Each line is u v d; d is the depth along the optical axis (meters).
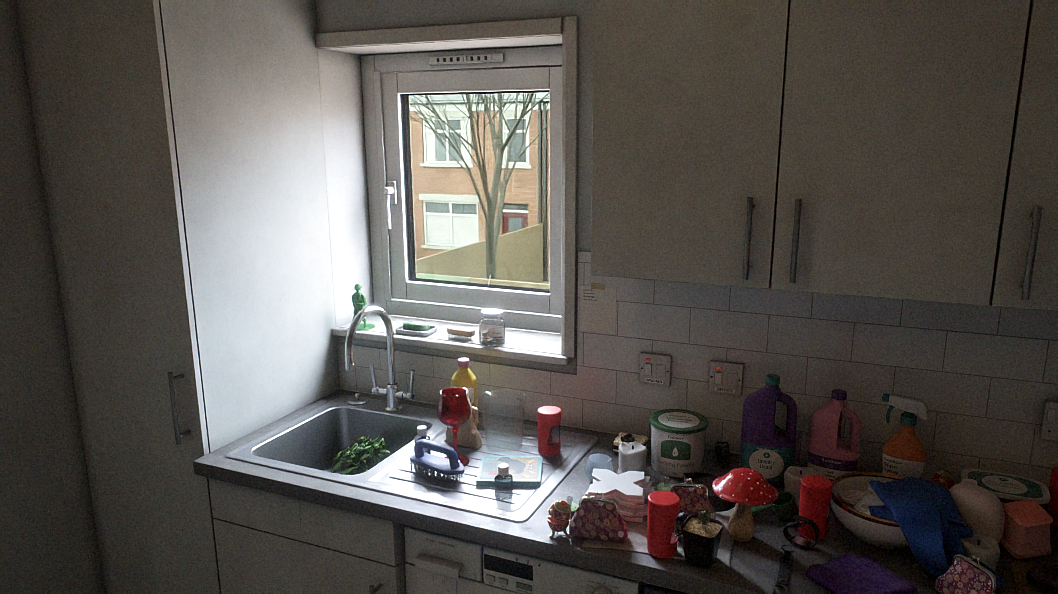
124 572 2.268
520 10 2.002
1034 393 1.698
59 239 2.072
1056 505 1.629
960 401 1.764
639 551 1.545
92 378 2.135
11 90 1.954
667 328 2.015
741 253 1.578
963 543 1.439
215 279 1.994
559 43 2.159
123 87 1.848
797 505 1.722
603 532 1.575
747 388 1.962
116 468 2.177
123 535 2.231
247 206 2.075
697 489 1.642
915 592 1.402
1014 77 1.323
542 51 2.208
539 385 2.211
